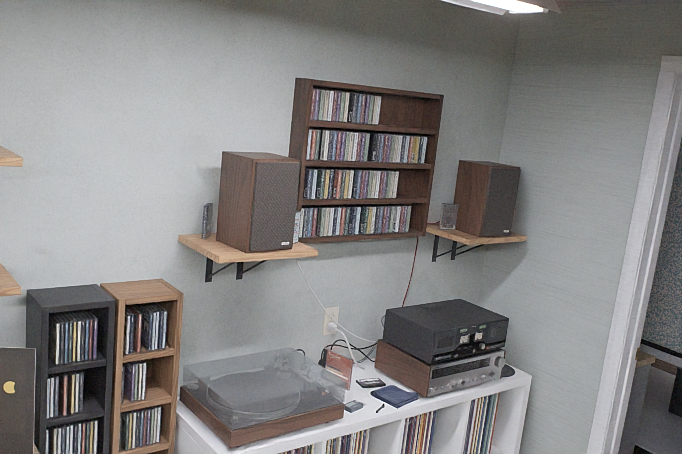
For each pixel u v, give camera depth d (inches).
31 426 70.38
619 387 106.65
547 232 115.04
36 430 75.84
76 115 77.01
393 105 104.57
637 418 125.24
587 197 108.83
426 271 117.48
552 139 113.62
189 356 92.72
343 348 109.64
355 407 93.40
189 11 82.28
